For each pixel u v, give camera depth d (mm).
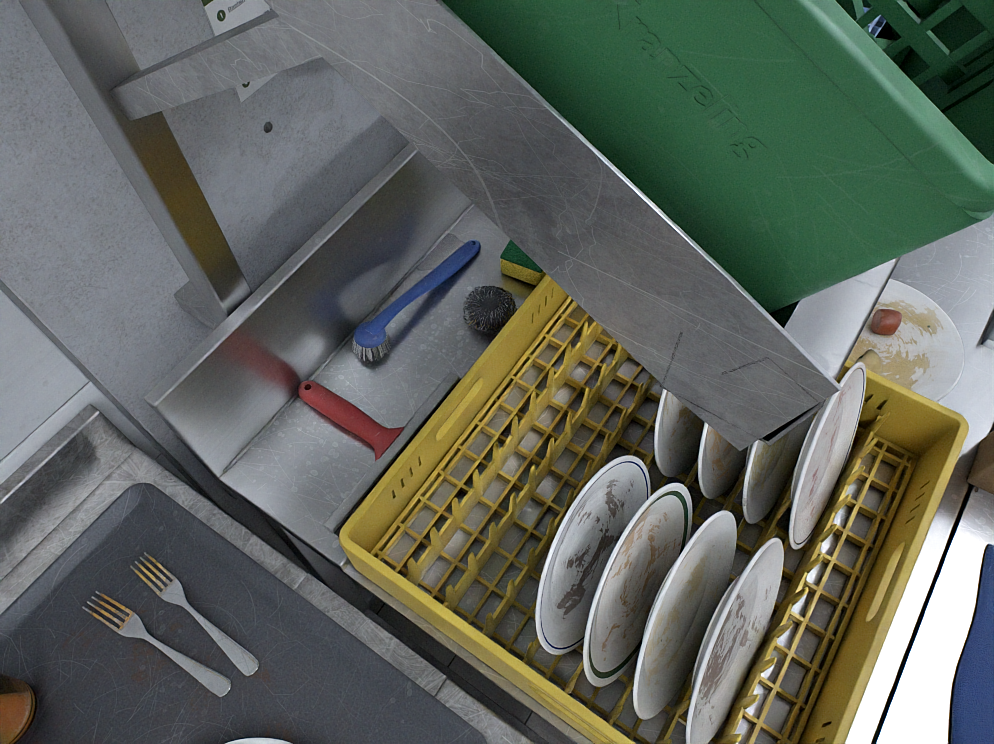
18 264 695
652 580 775
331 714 774
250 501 881
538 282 1022
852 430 857
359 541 805
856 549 852
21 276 703
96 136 698
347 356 982
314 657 803
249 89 822
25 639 821
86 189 716
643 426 937
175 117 761
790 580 835
